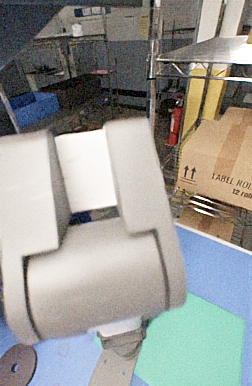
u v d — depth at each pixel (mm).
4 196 95
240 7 881
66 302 88
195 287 463
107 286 90
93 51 3755
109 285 90
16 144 101
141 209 98
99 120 3744
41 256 95
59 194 113
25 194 96
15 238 91
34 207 95
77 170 134
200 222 911
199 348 372
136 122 110
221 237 842
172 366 354
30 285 88
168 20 2834
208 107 1220
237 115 862
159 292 93
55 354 381
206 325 399
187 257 523
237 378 337
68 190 136
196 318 409
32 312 86
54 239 92
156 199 100
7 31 294
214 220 915
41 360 375
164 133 3142
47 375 358
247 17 2393
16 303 85
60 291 88
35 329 90
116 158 103
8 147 100
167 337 388
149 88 475
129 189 100
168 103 3449
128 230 95
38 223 93
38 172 99
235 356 359
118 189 101
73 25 1141
